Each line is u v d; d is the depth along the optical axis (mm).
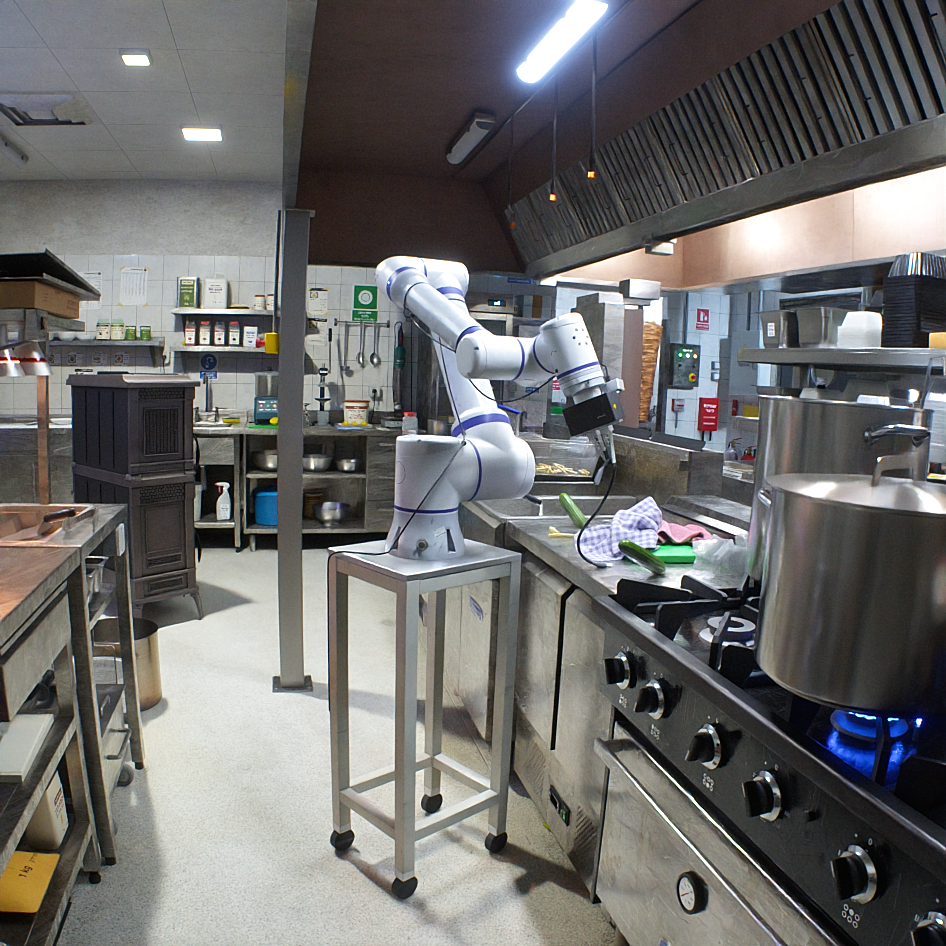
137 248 5542
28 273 1776
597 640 1762
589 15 2106
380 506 5659
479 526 2532
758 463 1476
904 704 833
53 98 3526
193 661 3384
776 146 2167
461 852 2082
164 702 2926
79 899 1694
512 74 2866
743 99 2181
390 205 4593
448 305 1877
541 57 2479
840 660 867
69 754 1697
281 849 2033
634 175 3029
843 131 1880
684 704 1228
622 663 1428
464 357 1713
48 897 1425
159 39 2957
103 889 1749
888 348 1679
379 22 2399
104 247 5474
